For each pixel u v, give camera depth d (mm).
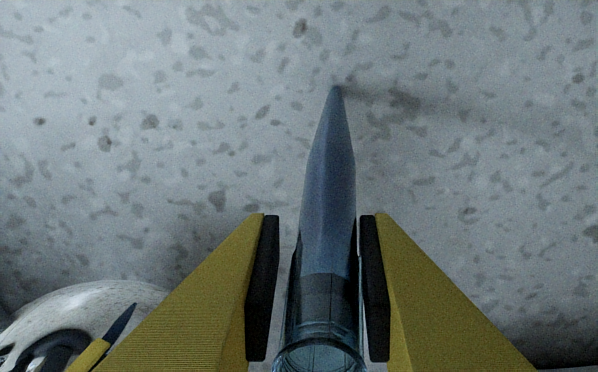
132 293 133
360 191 167
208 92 158
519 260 174
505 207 167
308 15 150
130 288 134
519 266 174
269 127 161
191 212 172
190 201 171
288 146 163
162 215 173
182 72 157
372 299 94
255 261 106
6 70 158
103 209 173
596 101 155
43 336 120
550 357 186
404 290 90
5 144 166
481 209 168
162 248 177
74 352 120
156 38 154
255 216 122
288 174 166
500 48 151
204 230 174
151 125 162
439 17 149
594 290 176
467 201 167
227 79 157
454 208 168
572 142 160
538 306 179
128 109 161
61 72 158
